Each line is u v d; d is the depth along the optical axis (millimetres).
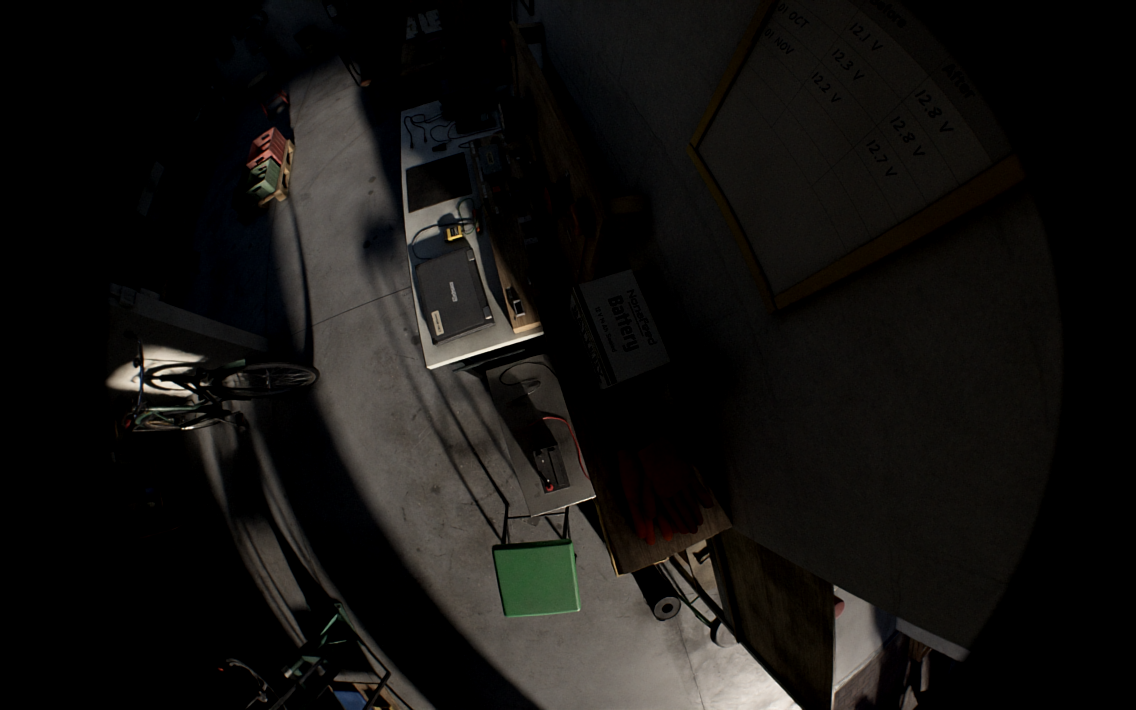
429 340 927
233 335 1286
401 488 1614
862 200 158
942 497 137
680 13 224
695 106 293
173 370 1071
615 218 503
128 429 462
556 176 682
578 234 550
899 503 180
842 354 230
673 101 324
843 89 127
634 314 458
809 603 482
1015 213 60
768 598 658
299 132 1975
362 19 2013
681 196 405
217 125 1743
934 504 144
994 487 93
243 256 1710
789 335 295
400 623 1431
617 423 537
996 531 85
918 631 1397
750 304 345
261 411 1552
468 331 914
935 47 54
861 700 1498
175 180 1349
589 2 364
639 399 549
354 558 1481
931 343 141
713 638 1215
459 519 1624
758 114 212
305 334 1691
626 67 380
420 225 991
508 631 1514
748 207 281
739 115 233
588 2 367
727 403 460
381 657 1345
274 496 1462
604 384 483
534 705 1399
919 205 117
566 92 667
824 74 133
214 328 1124
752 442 415
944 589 119
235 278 1671
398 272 1838
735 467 479
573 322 561
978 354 106
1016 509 73
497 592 1561
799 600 519
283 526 1433
